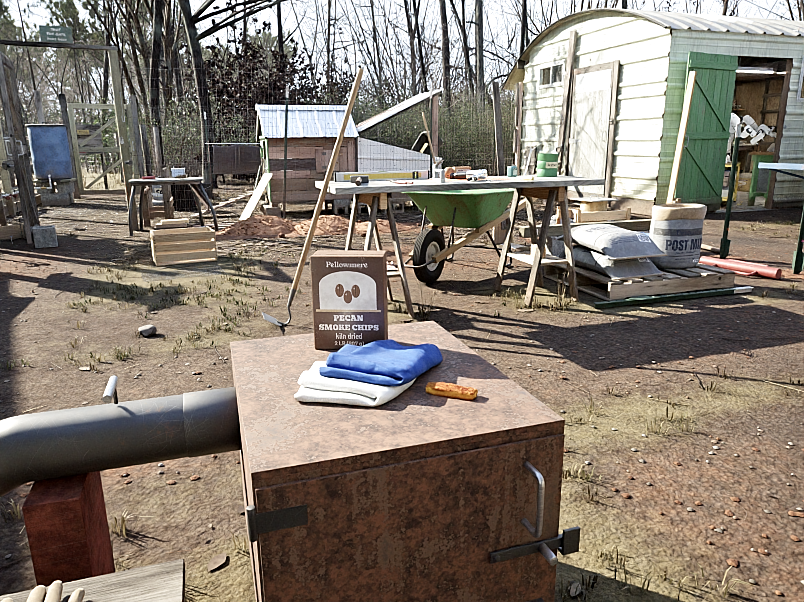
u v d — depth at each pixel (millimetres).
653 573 1419
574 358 2826
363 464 852
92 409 1137
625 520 1619
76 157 11386
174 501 1723
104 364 2743
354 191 3152
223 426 1166
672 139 7882
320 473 834
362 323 1258
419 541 904
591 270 4214
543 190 3735
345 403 1003
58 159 10102
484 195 4252
